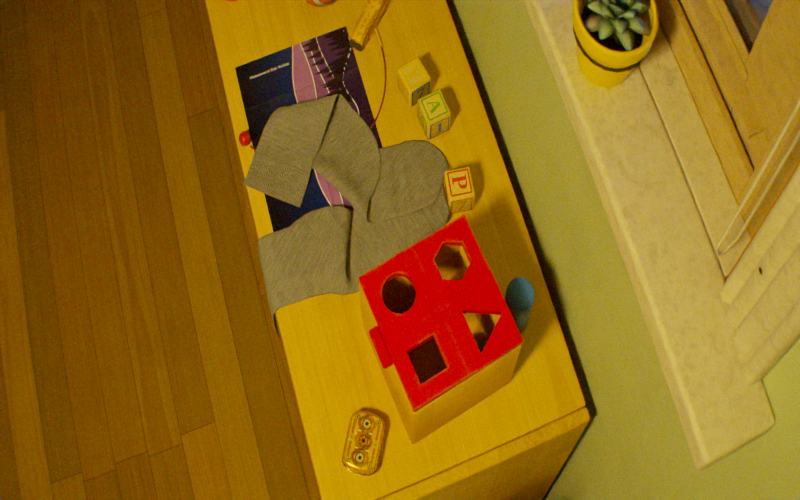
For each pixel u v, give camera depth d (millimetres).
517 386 1065
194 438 1910
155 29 2275
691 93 720
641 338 877
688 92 720
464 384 959
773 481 649
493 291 978
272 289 1105
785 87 593
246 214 2091
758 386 633
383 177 1157
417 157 1166
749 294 606
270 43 1233
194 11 2292
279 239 1126
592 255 967
